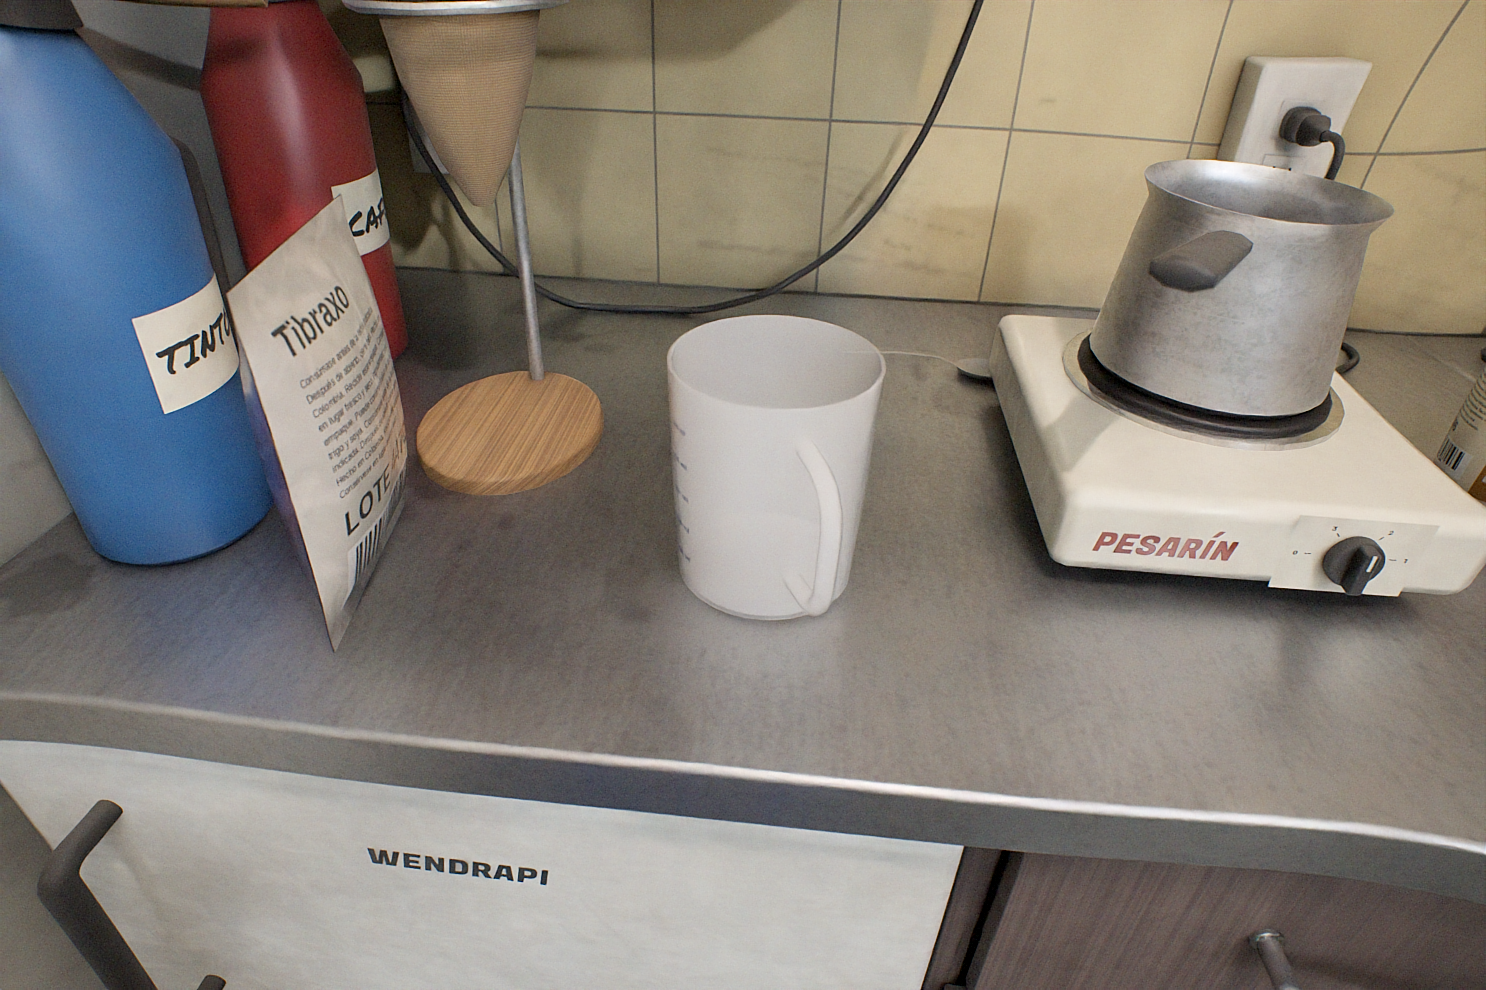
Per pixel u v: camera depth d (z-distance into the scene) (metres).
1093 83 0.701
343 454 0.386
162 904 0.510
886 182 0.761
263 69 0.532
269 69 0.533
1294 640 0.444
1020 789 0.366
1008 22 0.683
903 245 0.789
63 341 0.390
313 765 0.395
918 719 0.395
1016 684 0.415
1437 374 0.713
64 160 0.361
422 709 0.393
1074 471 0.457
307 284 0.376
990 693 0.410
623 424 0.610
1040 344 0.586
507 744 0.378
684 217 0.795
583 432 0.575
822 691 0.408
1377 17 0.658
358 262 0.424
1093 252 0.776
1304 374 0.472
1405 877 0.363
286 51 0.536
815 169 0.761
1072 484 0.449
